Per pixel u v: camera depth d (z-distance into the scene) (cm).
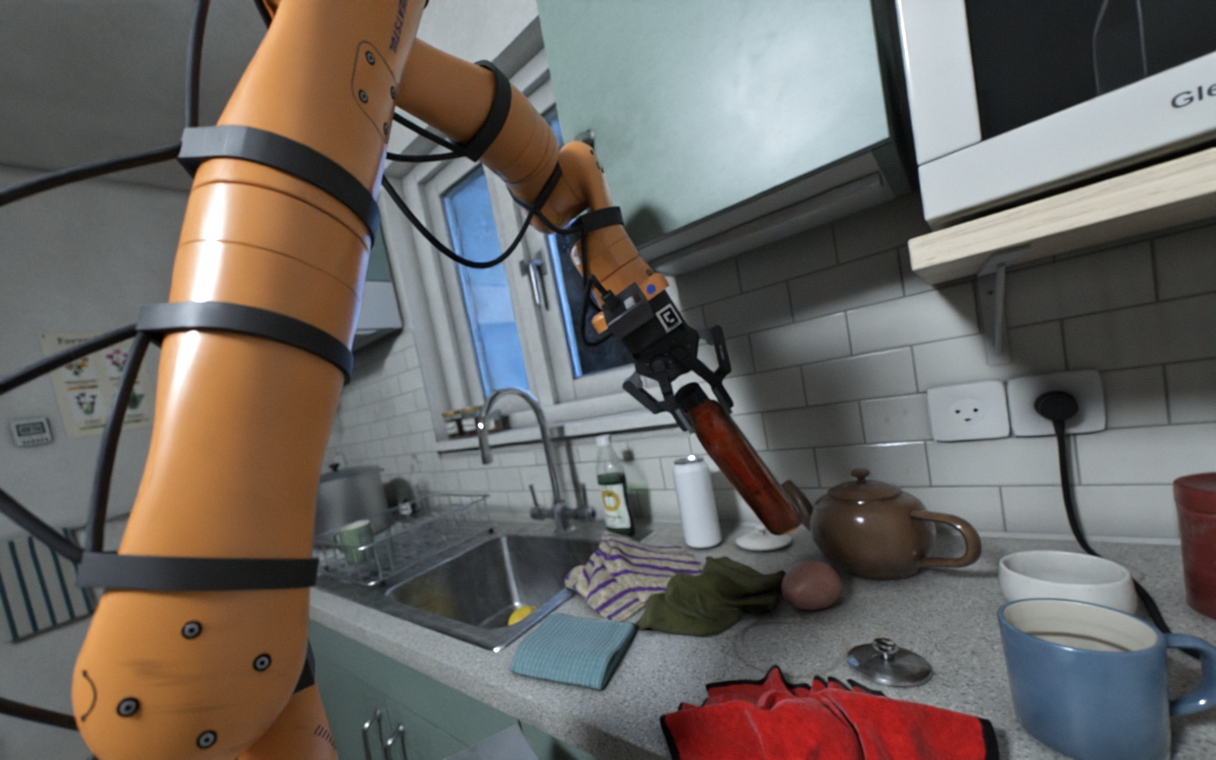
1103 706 32.2
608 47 62.0
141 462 192.7
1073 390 59.9
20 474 168.0
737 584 63.5
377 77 26.1
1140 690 31.4
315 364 23.3
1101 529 61.4
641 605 69.1
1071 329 59.7
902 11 38.8
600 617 69.0
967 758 34.6
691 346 55.0
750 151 53.3
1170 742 32.4
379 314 154.2
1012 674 37.0
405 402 169.3
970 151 37.7
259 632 20.8
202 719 19.4
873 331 73.4
